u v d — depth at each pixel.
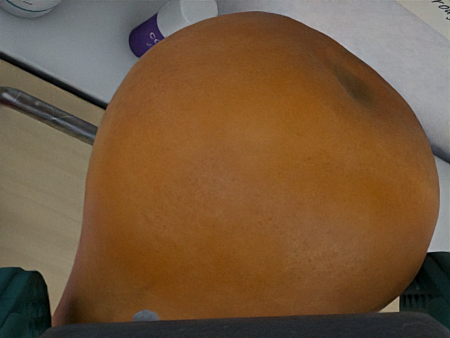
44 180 0.446
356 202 0.112
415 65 0.528
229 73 0.114
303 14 0.507
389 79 0.558
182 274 0.116
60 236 0.446
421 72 0.534
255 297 0.113
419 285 0.137
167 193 0.113
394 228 0.116
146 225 0.116
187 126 0.112
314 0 0.487
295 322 0.051
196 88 0.114
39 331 0.140
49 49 0.459
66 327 0.052
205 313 0.119
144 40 0.472
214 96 0.113
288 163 0.111
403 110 0.132
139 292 0.125
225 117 0.111
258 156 0.110
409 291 0.145
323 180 0.111
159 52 0.125
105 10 0.483
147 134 0.115
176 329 0.051
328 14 0.498
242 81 0.113
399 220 0.117
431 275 0.132
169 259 0.116
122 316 0.133
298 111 0.113
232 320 0.052
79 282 0.142
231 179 0.110
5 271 0.138
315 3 0.490
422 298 0.134
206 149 0.111
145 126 0.116
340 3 0.481
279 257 0.110
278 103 0.112
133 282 0.124
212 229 0.111
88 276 0.137
